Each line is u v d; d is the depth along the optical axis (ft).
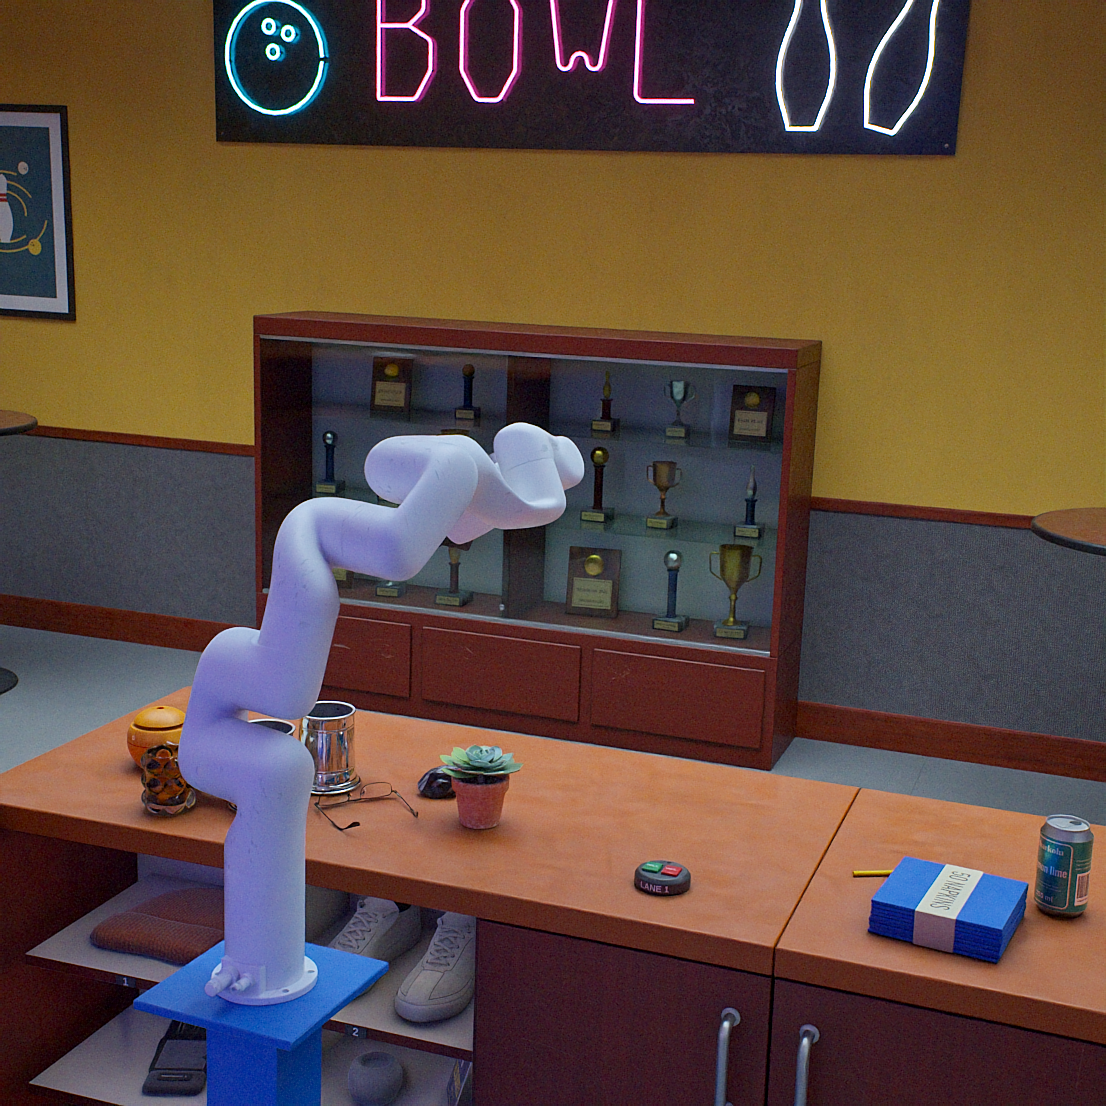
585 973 6.911
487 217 20.232
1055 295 18.070
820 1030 6.579
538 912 6.924
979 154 18.068
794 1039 6.627
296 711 6.151
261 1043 6.020
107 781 8.171
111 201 22.090
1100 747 18.824
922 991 6.384
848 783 18.524
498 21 19.655
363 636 20.342
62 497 23.322
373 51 20.294
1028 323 18.223
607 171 19.580
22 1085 8.339
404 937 8.162
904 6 18.008
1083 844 6.858
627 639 19.130
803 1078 6.493
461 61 19.829
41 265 22.654
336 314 20.737
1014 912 6.673
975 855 7.589
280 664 6.109
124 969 7.938
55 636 23.575
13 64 22.210
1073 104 17.644
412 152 20.419
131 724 8.362
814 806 8.133
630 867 7.301
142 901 8.694
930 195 18.329
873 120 18.345
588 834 7.666
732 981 6.675
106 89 21.782
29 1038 8.347
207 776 6.207
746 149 18.900
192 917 8.308
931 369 18.686
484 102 19.911
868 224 18.624
